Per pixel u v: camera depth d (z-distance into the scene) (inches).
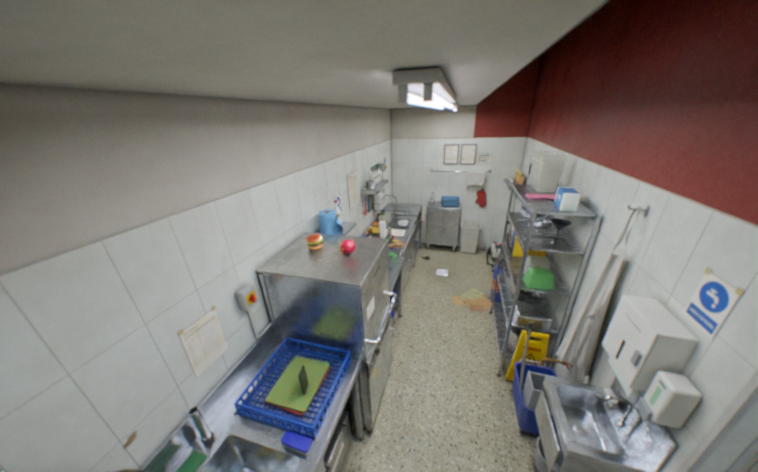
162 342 47.59
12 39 15.07
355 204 131.02
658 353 43.58
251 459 57.57
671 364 43.72
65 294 35.03
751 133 36.49
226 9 12.13
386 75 33.57
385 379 94.08
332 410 59.20
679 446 42.75
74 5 11.17
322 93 54.46
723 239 38.71
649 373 45.45
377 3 12.09
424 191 194.64
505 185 177.49
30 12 11.68
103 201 38.19
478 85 50.10
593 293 65.79
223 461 54.82
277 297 70.12
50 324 33.94
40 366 33.41
